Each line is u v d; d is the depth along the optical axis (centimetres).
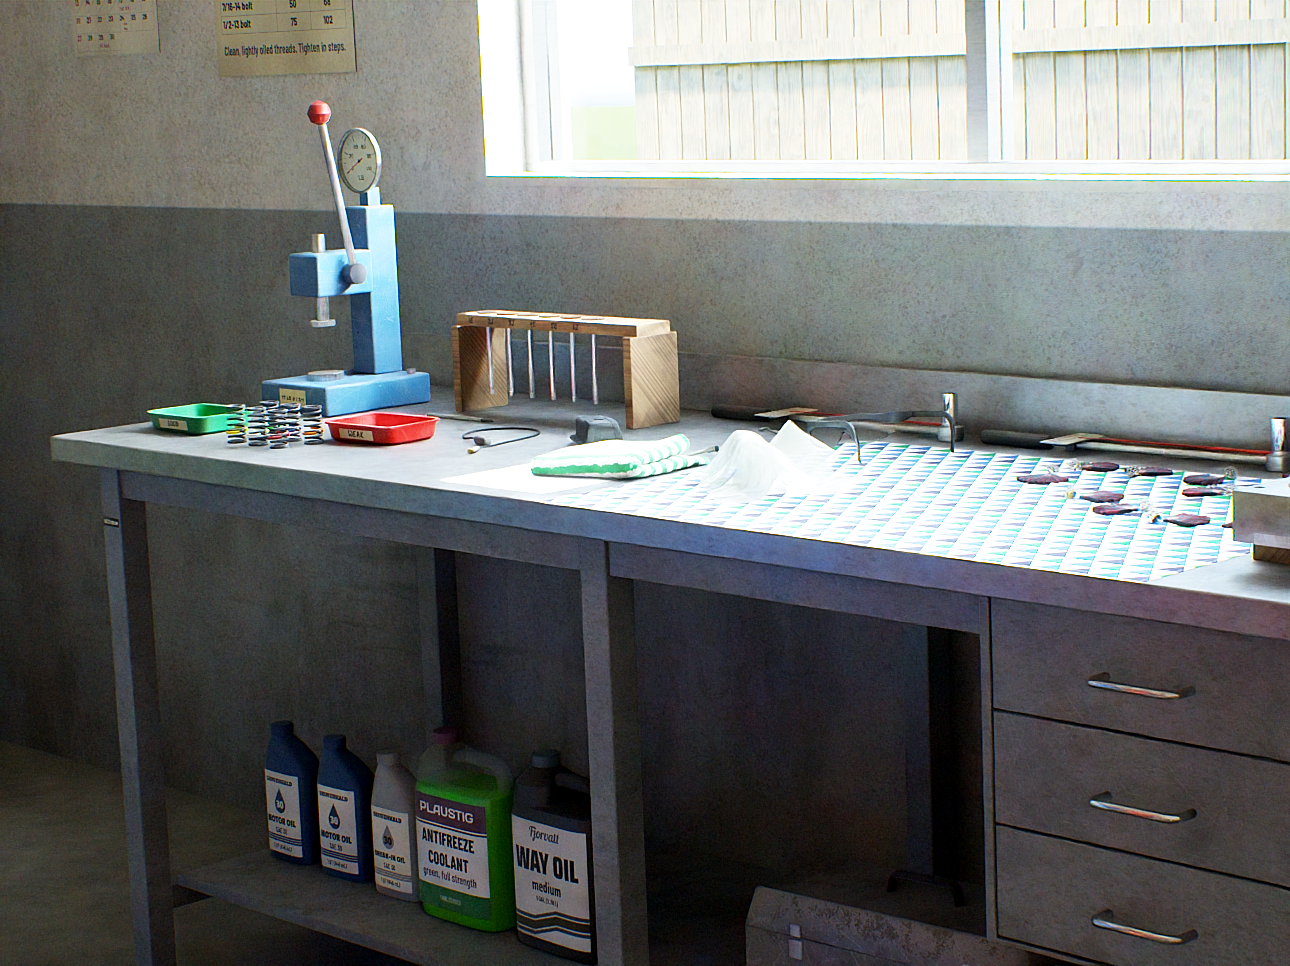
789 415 410.0
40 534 585.5
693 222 430.3
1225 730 284.3
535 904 396.7
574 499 349.0
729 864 436.5
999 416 387.7
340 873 436.6
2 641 603.4
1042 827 304.0
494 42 463.0
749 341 425.1
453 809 407.5
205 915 476.7
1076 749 298.9
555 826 390.8
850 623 418.0
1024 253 383.9
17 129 569.4
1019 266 384.9
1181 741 288.6
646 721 454.6
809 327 415.5
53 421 575.3
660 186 433.6
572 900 390.3
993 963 336.8
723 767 442.8
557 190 452.1
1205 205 361.2
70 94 553.2
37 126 563.7
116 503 430.6
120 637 435.2
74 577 578.0
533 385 434.5
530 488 359.7
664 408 415.9
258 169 510.9
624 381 411.8
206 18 516.1
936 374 395.0
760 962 362.2
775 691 431.7
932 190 394.3
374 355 453.4
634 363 410.7
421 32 471.5
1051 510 326.7
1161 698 285.0
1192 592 277.8
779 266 418.2
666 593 446.7
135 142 538.9
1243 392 358.1
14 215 575.0
